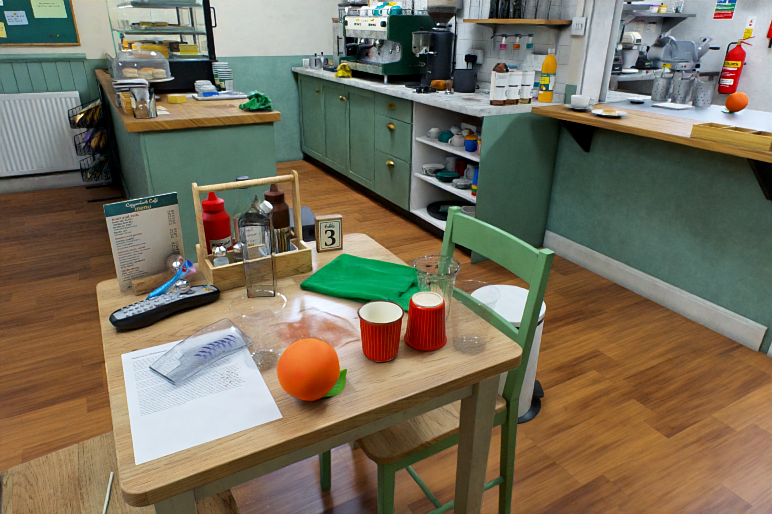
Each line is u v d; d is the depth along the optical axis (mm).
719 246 2396
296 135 5240
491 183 2962
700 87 2880
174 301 1081
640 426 1881
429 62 3531
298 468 1682
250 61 4772
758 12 4877
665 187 2570
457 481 1162
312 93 4770
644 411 1954
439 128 3395
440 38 3431
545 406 1972
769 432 1863
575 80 2915
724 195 2334
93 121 3928
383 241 3421
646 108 2838
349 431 903
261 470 838
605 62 2980
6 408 1918
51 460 1115
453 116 3528
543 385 2086
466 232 1429
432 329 978
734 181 2286
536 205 3208
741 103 2650
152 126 2176
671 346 2353
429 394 896
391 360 962
